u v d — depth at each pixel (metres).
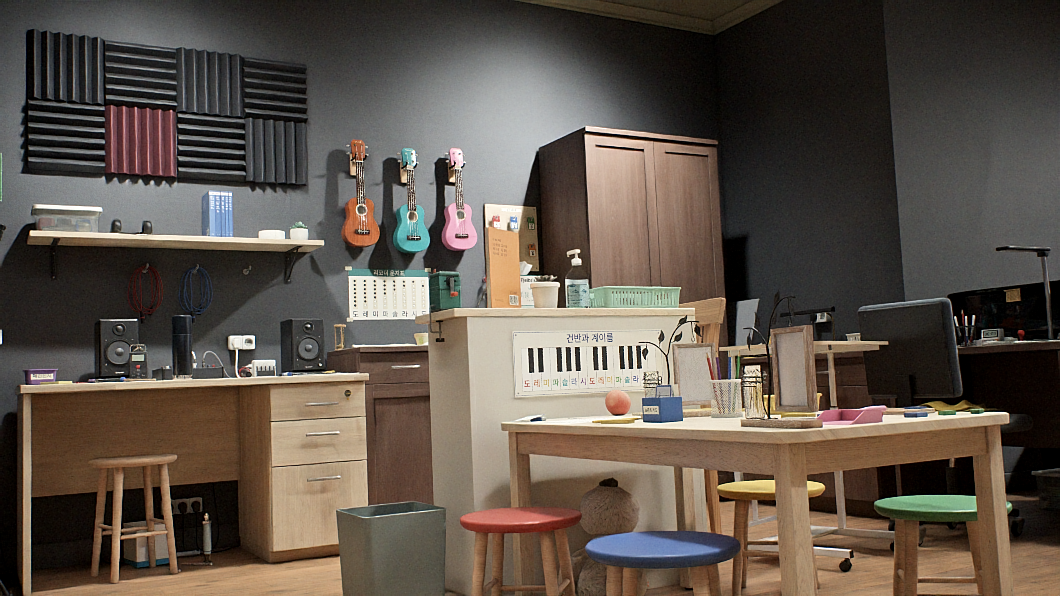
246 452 4.252
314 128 4.766
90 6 4.315
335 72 4.846
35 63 4.144
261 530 4.024
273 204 4.631
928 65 5.087
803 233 5.425
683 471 3.109
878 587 3.013
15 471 4.004
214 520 4.366
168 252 4.378
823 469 1.926
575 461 3.042
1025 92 5.475
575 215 5.029
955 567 3.261
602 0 5.630
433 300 3.018
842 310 5.179
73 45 4.224
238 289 4.514
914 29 5.059
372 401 4.292
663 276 5.118
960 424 2.082
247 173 4.558
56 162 4.147
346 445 4.051
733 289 5.925
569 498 3.019
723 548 1.937
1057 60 5.654
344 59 4.876
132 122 4.327
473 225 5.141
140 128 4.353
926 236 4.953
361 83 4.908
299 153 4.688
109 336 3.956
